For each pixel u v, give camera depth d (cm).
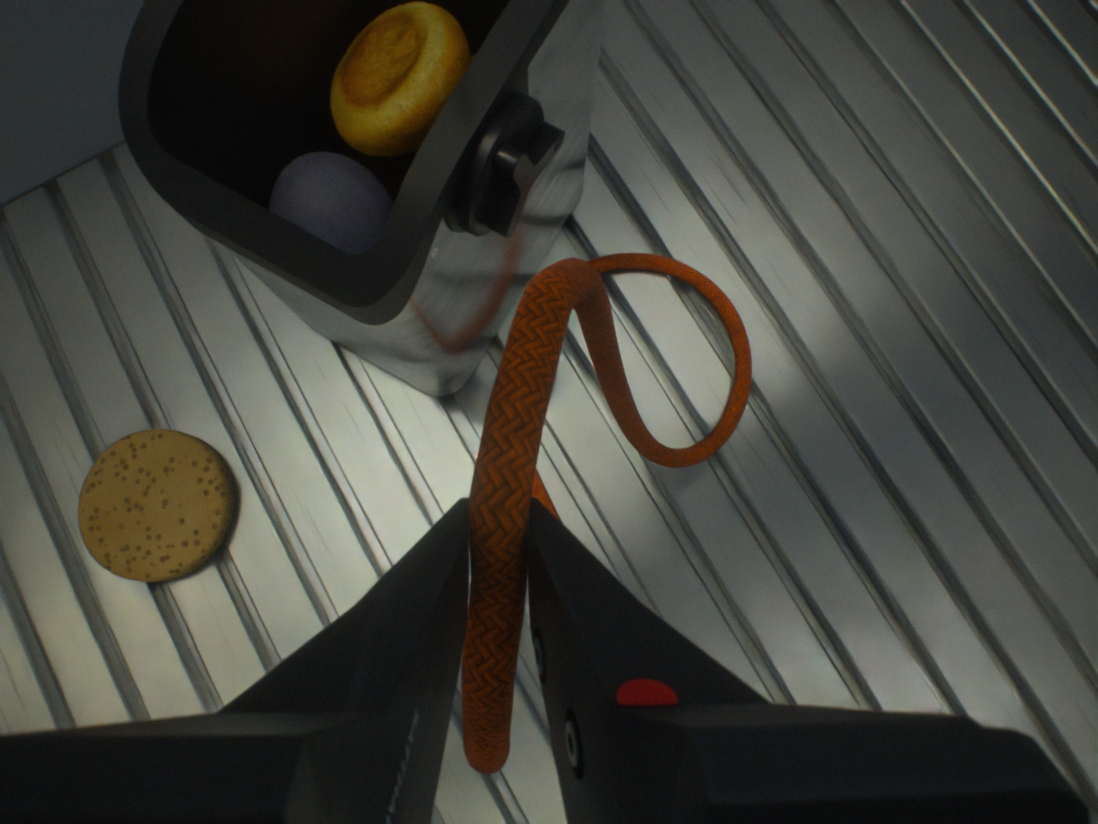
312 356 42.8
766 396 42.0
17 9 34.9
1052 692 38.6
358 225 31.1
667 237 44.0
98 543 39.1
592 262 42.7
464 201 24.0
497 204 25.8
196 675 39.9
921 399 41.8
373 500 41.1
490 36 22.7
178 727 5.4
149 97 24.4
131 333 43.2
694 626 39.5
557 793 37.9
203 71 26.0
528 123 24.6
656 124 45.5
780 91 45.9
